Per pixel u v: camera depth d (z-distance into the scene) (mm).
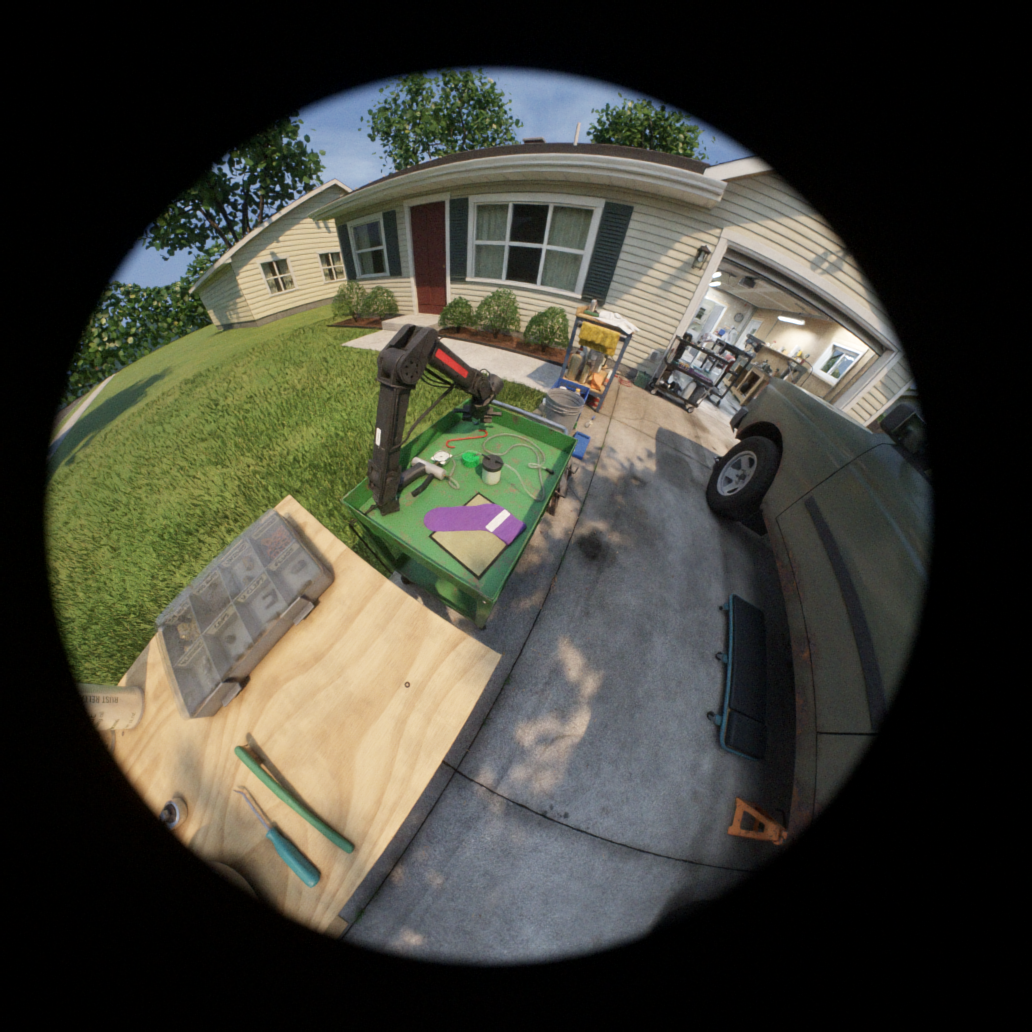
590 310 1730
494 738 711
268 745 160
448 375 482
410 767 178
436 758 186
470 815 535
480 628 900
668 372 3115
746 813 420
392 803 152
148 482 1194
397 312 4237
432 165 1978
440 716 213
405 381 372
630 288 2250
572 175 1396
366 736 190
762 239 1027
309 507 1228
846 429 496
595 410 2180
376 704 212
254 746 155
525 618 1005
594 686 837
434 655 253
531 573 1136
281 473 1364
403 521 578
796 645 518
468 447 764
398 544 496
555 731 731
